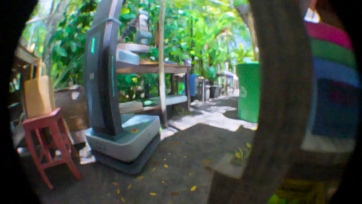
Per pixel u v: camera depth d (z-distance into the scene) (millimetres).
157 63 1195
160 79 1179
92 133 510
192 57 3457
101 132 499
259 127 77
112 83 484
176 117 1659
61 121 441
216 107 2191
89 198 245
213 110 1976
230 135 1010
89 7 505
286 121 59
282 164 60
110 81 468
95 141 485
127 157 470
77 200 182
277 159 64
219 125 1284
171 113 1879
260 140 76
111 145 458
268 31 57
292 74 52
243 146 790
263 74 69
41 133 254
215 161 663
